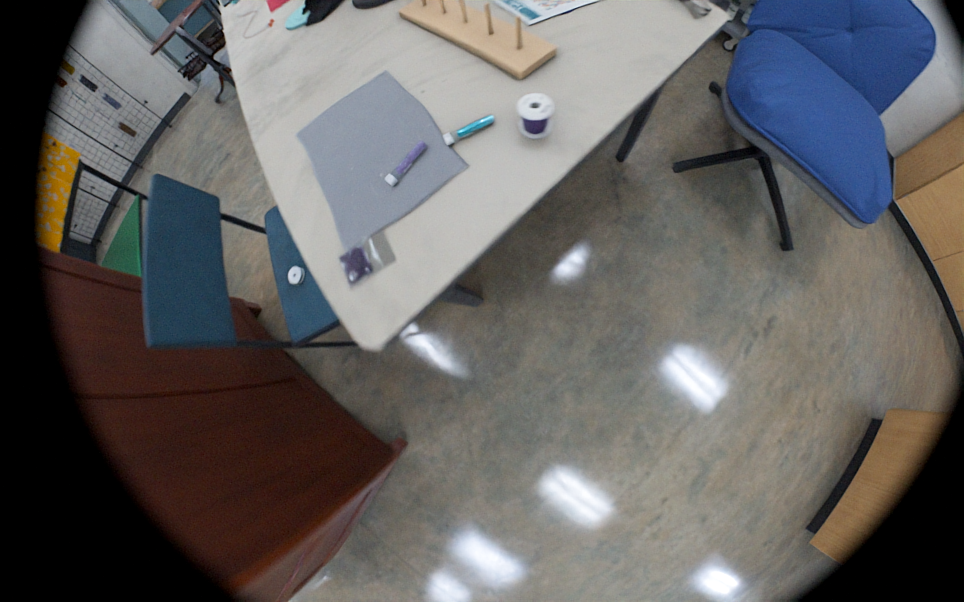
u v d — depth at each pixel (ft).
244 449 1.258
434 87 1.443
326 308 1.955
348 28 1.756
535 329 3.280
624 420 2.838
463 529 2.401
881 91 1.814
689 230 3.561
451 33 1.509
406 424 2.932
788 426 2.475
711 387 2.859
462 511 2.504
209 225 1.559
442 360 3.201
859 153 1.632
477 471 2.709
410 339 3.297
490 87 1.416
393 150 1.311
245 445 1.300
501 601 1.890
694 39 1.526
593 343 3.184
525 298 3.409
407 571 2.089
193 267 1.283
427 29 1.641
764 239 3.434
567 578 2.030
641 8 1.644
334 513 1.264
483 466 2.731
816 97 1.780
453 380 3.116
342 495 1.486
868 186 1.641
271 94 1.589
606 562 2.094
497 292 3.449
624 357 3.100
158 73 4.351
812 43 2.201
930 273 2.646
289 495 1.173
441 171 1.255
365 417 2.958
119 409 0.582
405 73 1.502
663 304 3.273
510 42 1.445
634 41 1.512
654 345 3.117
